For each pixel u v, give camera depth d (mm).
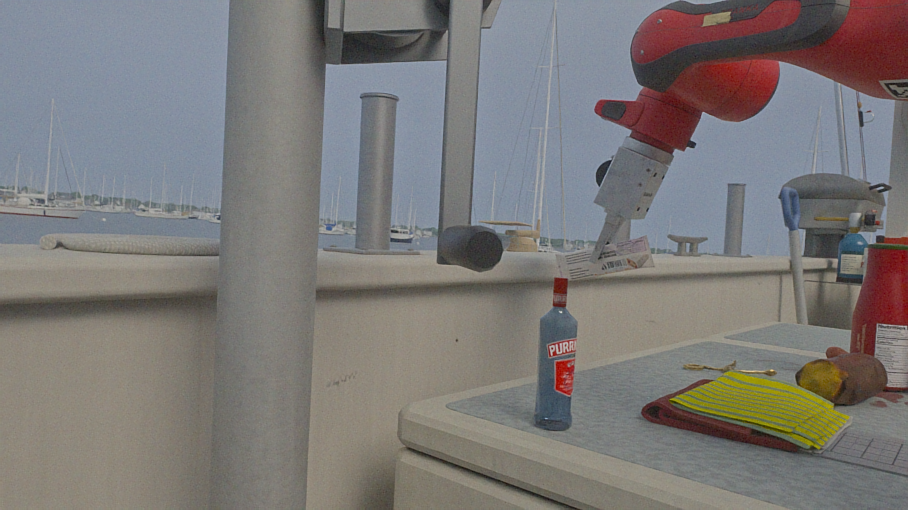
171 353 677
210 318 706
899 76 569
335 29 484
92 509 629
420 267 896
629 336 1432
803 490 552
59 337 598
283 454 512
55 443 601
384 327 894
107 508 639
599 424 713
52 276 564
